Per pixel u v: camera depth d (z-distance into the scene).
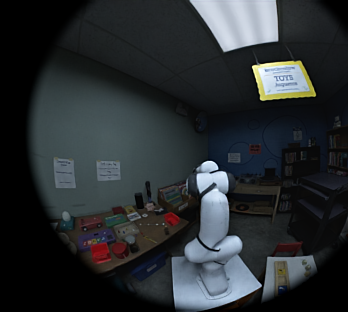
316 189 0.610
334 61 0.342
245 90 1.452
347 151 0.585
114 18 0.238
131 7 0.221
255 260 0.508
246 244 0.833
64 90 0.296
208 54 0.809
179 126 1.805
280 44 0.523
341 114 0.722
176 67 0.983
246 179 1.629
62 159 0.296
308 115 1.486
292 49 0.521
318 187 0.562
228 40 0.628
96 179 0.575
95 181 0.559
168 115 1.587
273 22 0.351
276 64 0.550
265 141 1.990
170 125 1.616
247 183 1.605
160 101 1.444
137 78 1.057
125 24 0.331
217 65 0.967
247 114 2.274
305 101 1.406
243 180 1.655
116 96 0.840
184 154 1.864
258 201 1.694
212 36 0.594
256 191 1.449
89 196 0.452
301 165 1.464
